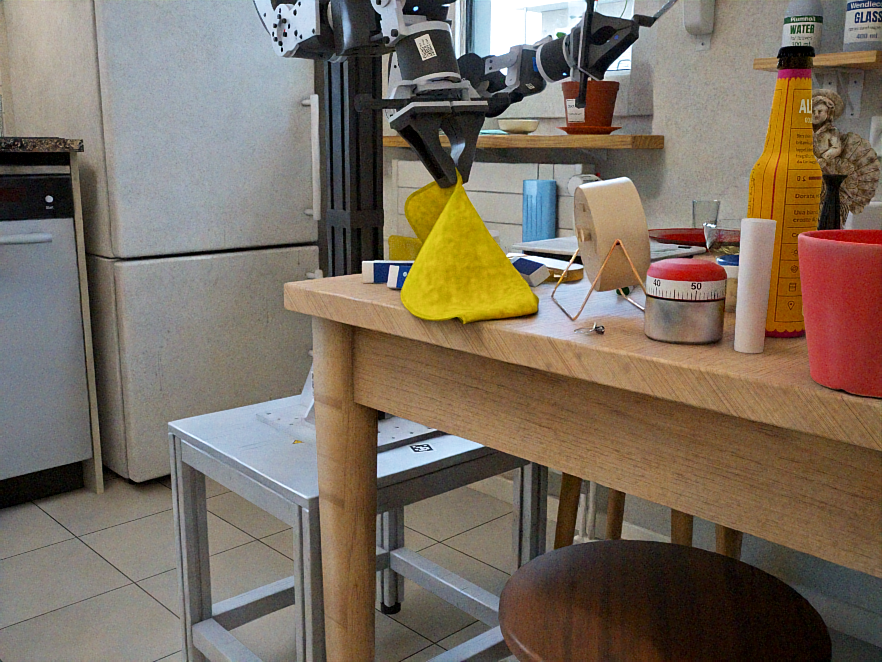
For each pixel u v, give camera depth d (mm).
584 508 2031
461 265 822
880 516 581
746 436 643
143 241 2186
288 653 1594
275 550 1998
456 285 822
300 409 1423
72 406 2214
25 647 1608
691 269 678
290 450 1262
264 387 2503
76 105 2211
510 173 2026
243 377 2450
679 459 687
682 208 1804
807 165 686
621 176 1899
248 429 1353
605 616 864
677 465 689
